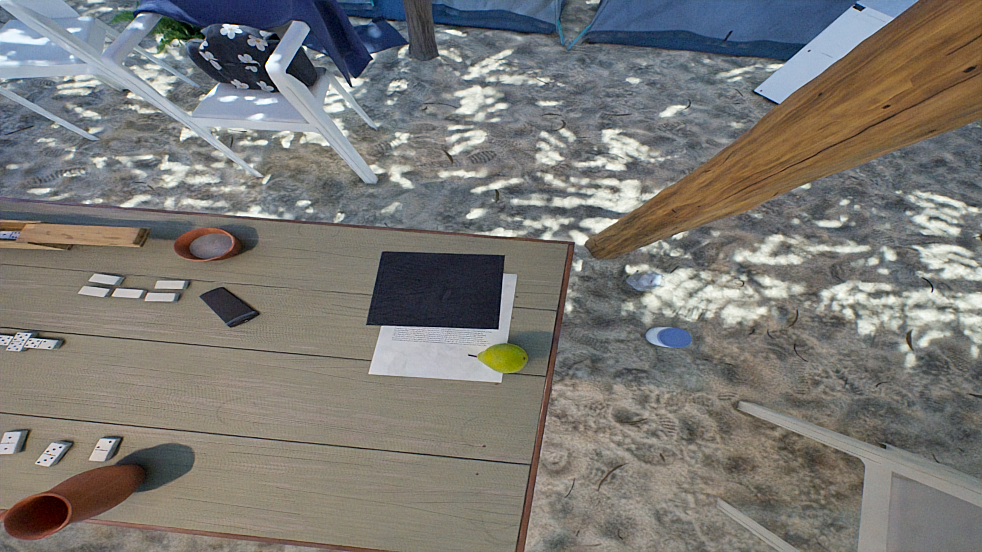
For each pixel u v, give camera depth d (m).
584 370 1.187
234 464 0.446
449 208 1.405
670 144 1.515
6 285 0.529
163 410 0.469
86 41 1.158
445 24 1.774
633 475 1.082
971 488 0.616
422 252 0.547
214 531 0.421
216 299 0.512
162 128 1.548
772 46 1.609
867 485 0.749
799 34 1.553
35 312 0.515
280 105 1.061
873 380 1.173
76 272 0.536
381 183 1.449
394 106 1.588
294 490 0.436
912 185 1.437
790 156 0.485
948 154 1.489
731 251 1.337
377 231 0.560
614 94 1.607
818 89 0.412
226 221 0.567
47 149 1.508
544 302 0.519
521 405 0.470
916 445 1.105
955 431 1.123
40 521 0.367
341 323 0.508
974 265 1.316
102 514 0.428
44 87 1.633
